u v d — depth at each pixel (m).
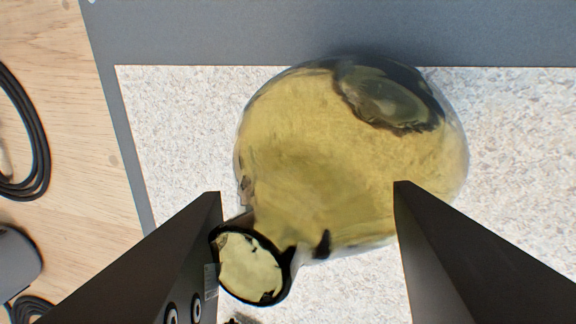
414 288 0.113
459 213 0.109
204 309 0.110
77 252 0.485
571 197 0.226
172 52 0.303
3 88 0.407
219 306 0.402
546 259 0.246
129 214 0.412
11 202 0.504
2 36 0.385
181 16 0.287
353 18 0.238
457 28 0.218
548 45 0.204
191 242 0.104
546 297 0.075
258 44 0.271
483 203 0.249
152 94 0.327
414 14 0.224
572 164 0.220
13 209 0.509
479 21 0.212
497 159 0.235
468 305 0.074
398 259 0.291
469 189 0.249
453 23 0.217
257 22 0.265
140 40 0.311
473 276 0.082
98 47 0.333
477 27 0.213
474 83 0.224
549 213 0.235
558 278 0.080
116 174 0.395
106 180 0.406
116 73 0.336
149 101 0.332
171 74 0.311
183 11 0.285
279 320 0.373
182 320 0.092
